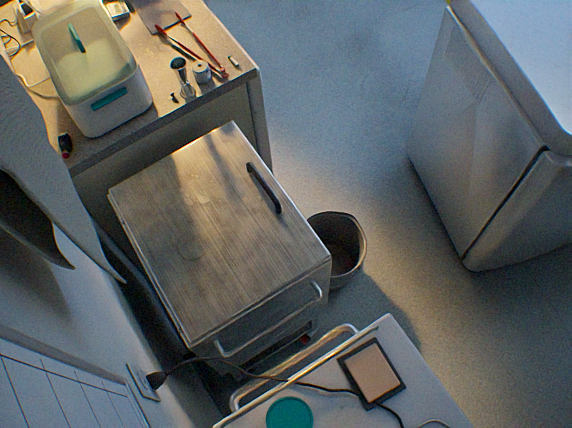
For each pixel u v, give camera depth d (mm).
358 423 1024
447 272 2050
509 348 1901
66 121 1357
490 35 1349
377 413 1030
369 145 2330
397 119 2386
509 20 1351
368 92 2463
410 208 2183
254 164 1306
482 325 1947
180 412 1101
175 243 1221
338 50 2591
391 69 2521
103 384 641
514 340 1913
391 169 2270
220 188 1280
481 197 1694
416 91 2454
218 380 1908
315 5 2747
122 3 1526
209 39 1458
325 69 2538
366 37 2624
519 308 1967
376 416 1028
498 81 1373
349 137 2353
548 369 1853
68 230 586
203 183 1289
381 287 2038
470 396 1832
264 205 1254
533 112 1277
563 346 1887
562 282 2002
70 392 513
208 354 1268
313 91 2479
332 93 2469
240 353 1452
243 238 1219
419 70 2512
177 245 1219
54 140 1331
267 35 2660
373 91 2464
